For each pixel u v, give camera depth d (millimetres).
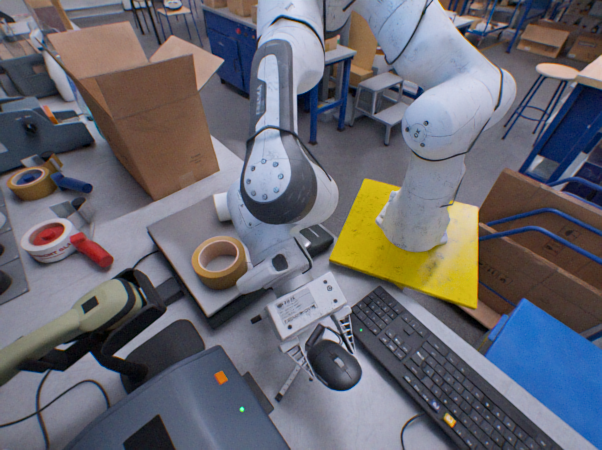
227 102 3289
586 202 1164
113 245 761
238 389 425
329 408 520
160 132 772
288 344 408
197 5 6474
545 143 2035
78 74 834
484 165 2549
